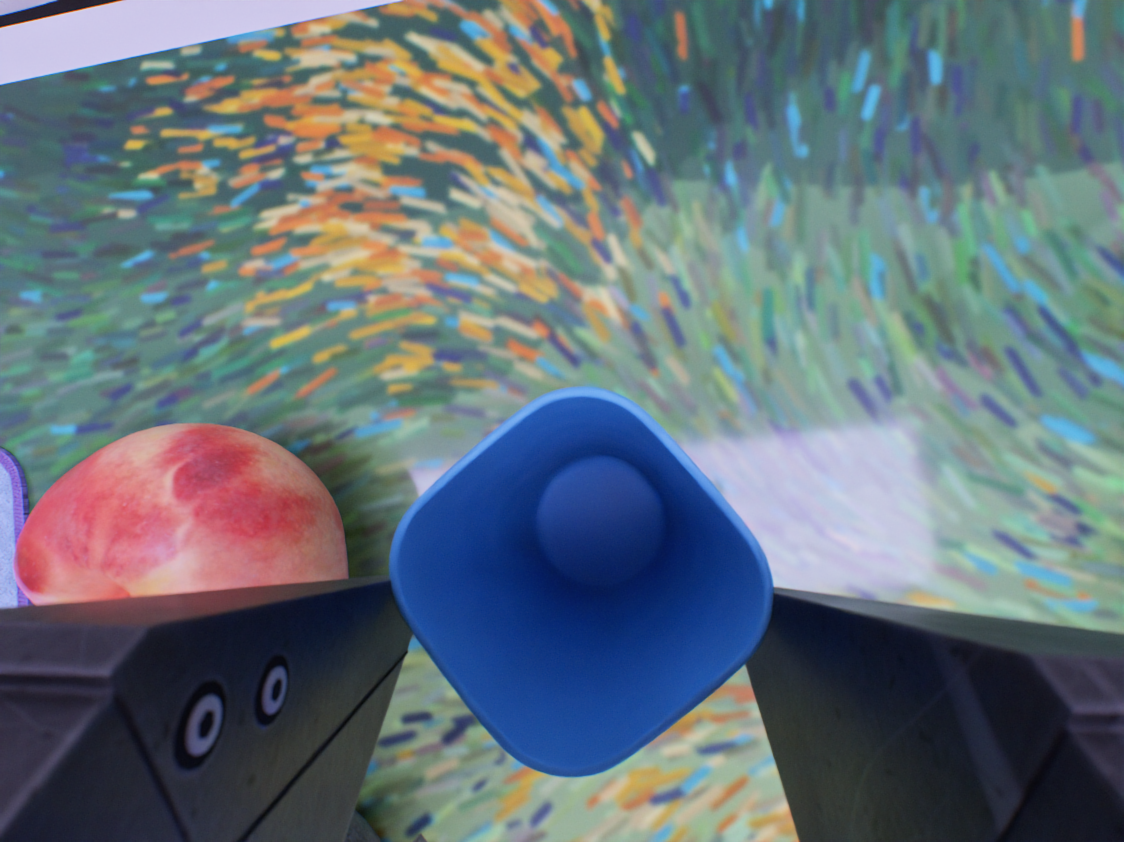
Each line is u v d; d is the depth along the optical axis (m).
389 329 0.230
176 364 0.241
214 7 0.251
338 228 0.235
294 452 0.232
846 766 0.081
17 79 0.262
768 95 0.216
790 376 0.209
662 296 0.217
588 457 0.212
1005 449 0.199
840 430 0.206
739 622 0.120
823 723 0.088
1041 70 0.204
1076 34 0.203
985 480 0.199
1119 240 0.198
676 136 0.219
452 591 0.140
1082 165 0.200
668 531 0.203
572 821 0.210
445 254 0.229
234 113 0.244
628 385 0.216
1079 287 0.199
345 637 0.097
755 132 0.216
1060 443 0.197
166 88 0.249
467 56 0.232
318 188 0.237
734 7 0.219
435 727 0.219
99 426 0.244
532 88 0.228
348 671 0.099
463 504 0.145
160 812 0.054
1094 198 0.199
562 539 0.214
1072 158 0.201
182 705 0.057
